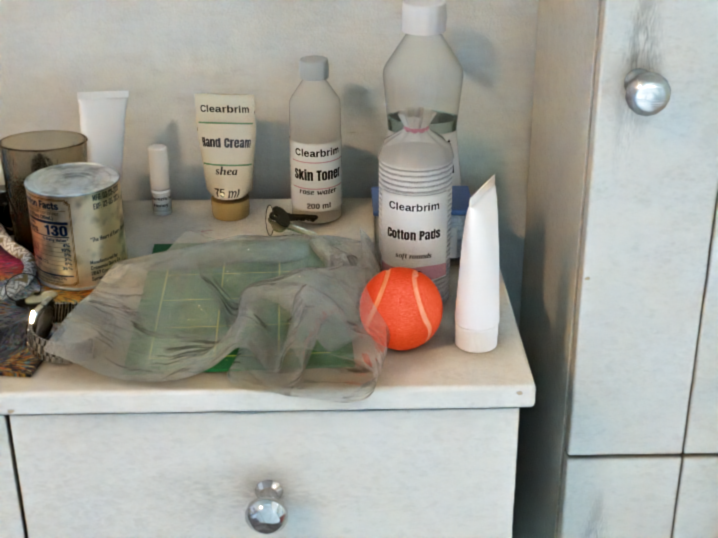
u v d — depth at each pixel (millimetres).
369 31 1152
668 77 873
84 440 885
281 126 1192
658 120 888
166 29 1147
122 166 1208
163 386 864
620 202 916
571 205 976
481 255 867
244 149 1131
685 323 964
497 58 1165
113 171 1020
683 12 853
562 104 1010
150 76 1167
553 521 1081
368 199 1201
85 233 984
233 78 1170
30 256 1043
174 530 922
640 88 836
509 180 1222
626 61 868
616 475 1028
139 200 1204
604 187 911
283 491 908
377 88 1177
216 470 898
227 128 1126
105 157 1100
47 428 879
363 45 1158
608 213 920
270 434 885
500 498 914
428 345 919
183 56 1159
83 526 919
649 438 1012
